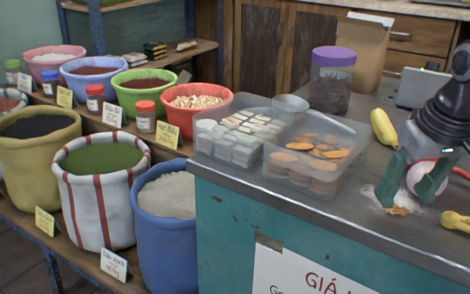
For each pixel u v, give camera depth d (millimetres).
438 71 966
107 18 2352
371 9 2210
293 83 2668
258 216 755
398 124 933
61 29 2127
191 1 2834
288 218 715
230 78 2954
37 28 2033
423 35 2124
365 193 696
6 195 1594
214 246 865
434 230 615
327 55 922
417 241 593
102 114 1586
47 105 1582
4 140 1344
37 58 1880
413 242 591
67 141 1427
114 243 1294
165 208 1092
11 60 1832
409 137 534
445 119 503
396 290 643
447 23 2042
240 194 760
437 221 633
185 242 1028
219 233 839
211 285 926
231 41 2827
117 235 1283
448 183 726
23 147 1348
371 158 799
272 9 2553
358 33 1055
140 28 2573
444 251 576
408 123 538
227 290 899
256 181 724
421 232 610
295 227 713
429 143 515
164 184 1183
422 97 969
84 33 2257
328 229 655
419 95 971
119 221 1265
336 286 710
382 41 1062
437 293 603
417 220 635
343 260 681
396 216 643
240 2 2665
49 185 1436
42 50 1930
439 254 571
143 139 1419
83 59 1787
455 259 563
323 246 694
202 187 814
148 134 1445
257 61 2761
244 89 2913
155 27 2674
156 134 1386
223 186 756
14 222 1472
